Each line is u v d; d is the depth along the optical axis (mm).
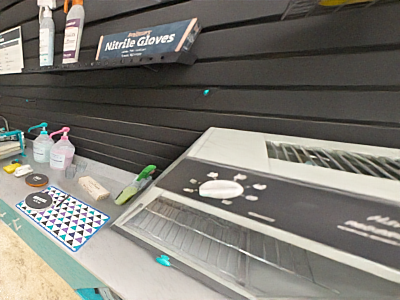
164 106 527
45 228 582
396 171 220
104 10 486
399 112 291
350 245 199
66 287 1065
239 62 376
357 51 289
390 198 169
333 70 308
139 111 587
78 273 623
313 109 347
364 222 182
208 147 303
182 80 460
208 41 389
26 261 1224
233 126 445
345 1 245
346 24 278
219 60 401
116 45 416
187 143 544
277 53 343
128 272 448
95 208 674
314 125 358
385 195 174
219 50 385
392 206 164
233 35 360
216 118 459
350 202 180
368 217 178
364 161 305
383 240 180
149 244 469
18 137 1061
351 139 338
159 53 346
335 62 303
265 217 241
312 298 266
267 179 215
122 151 737
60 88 765
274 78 357
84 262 474
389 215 168
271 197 223
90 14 516
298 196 205
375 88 298
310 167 230
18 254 1274
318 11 292
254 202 240
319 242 217
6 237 1416
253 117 411
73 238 543
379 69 281
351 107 318
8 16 725
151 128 593
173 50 356
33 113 1019
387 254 184
